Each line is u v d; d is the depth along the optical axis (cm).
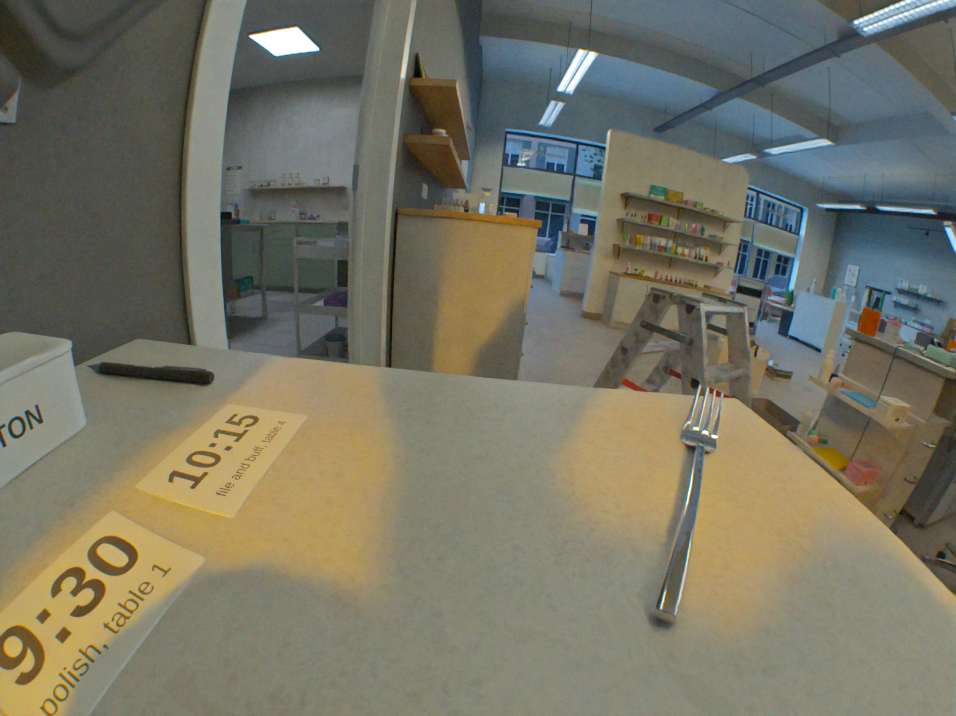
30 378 10.3
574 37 405.6
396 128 118.1
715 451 20.7
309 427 19.6
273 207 432.7
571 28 400.3
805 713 5.3
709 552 12.8
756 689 6.7
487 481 17.2
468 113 428.4
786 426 117.6
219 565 9.9
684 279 387.6
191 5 23.0
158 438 15.6
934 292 418.2
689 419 23.6
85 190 20.0
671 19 323.2
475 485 16.8
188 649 6.7
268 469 15.5
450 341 162.0
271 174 417.1
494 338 161.3
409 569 11.7
